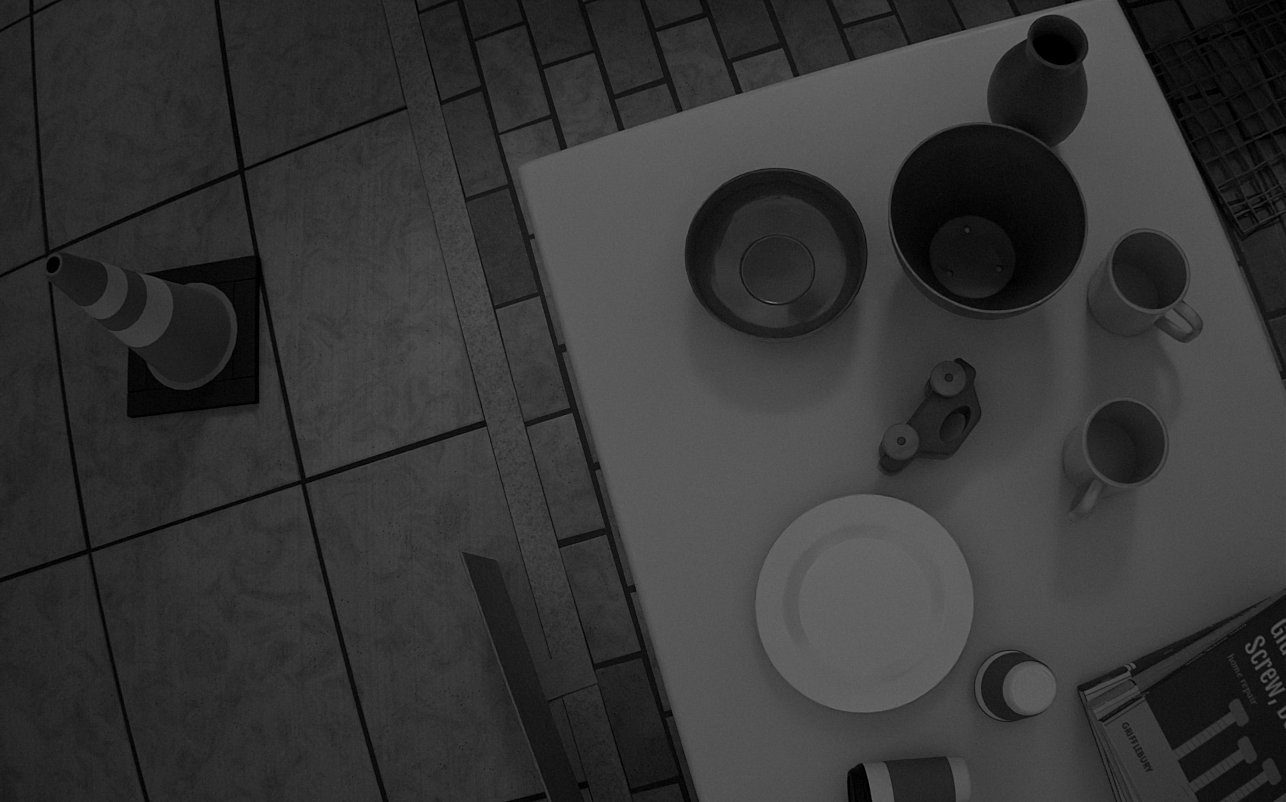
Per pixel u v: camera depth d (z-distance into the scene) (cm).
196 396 198.4
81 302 165.7
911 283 112.2
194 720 189.7
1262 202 180.5
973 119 114.4
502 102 203.0
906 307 111.8
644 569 110.5
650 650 182.2
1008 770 102.4
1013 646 104.6
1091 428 106.7
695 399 112.9
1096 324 109.0
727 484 111.0
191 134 211.2
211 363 197.4
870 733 104.9
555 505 188.4
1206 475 104.8
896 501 105.8
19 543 200.6
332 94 208.1
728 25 200.3
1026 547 106.1
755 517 110.0
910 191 107.3
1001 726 103.3
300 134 207.5
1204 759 93.3
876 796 97.6
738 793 105.4
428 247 199.6
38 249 211.6
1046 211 106.2
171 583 194.7
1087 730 102.1
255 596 192.2
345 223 202.6
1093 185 111.5
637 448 112.7
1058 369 108.7
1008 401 108.8
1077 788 101.2
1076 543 105.5
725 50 199.5
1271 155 183.0
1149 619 103.2
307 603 190.8
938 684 104.9
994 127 102.0
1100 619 103.9
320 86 208.8
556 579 186.0
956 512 107.6
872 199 114.2
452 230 199.4
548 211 118.4
